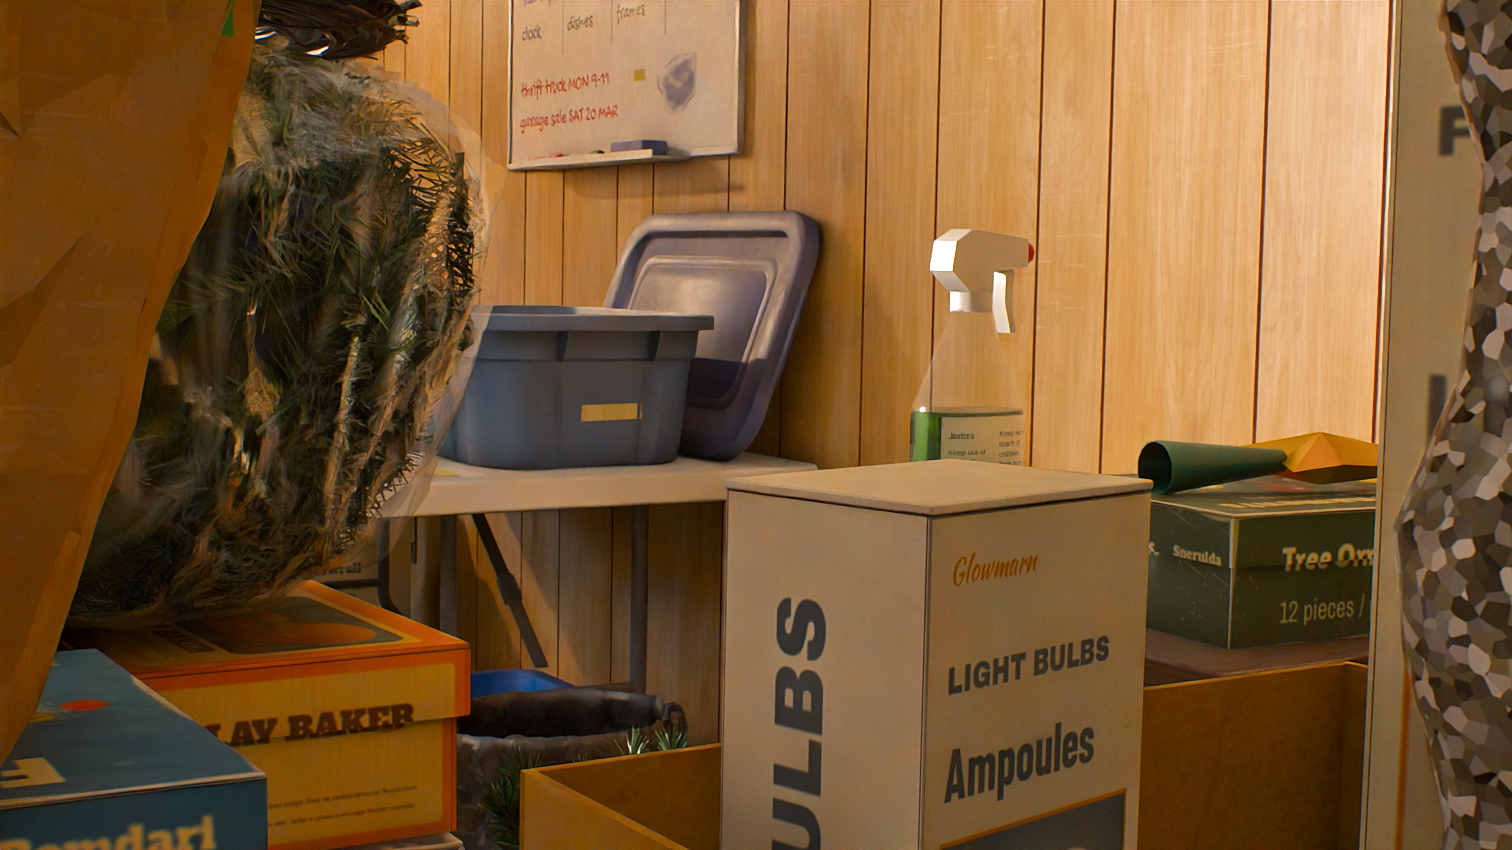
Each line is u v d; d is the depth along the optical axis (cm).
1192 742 74.6
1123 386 247.9
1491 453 36.9
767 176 319.3
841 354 302.2
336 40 124.6
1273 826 77.4
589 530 377.6
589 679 379.1
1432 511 37.6
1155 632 134.0
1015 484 54.6
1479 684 37.0
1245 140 228.9
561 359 284.5
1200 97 235.0
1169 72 239.4
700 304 325.1
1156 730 73.5
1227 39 230.9
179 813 73.1
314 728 114.9
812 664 52.6
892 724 50.7
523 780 59.6
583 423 290.1
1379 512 55.1
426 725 119.6
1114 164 248.3
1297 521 129.2
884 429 292.8
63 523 65.2
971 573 50.9
